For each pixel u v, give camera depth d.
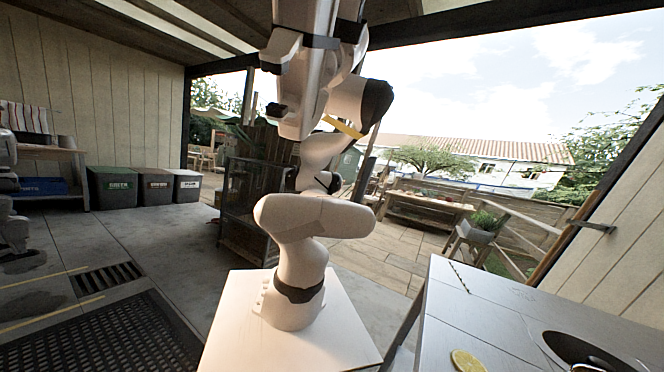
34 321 0.902
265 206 0.344
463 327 0.382
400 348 0.768
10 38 1.679
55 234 1.601
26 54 1.762
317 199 0.377
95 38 2.026
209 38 1.849
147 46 2.296
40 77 1.860
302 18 0.146
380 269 1.895
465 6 1.081
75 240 1.564
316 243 0.429
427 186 3.801
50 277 1.165
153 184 2.465
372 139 2.745
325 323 0.442
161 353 0.853
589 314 0.498
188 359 0.847
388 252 2.336
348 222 0.356
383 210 3.573
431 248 2.696
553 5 0.916
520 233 3.165
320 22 0.150
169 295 1.175
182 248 1.699
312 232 0.352
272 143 2.008
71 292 1.087
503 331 0.389
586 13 0.893
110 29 1.978
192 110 5.824
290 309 0.405
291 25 0.152
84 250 1.460
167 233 1.917
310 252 0.386
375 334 1.137
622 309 0.639
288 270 0.387
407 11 1.257
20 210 1.897
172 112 2.783
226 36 1.883
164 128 2.779
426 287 0.520
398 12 1.276
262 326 0.409
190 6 1.463
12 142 1.125
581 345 0.400
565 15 0.919
